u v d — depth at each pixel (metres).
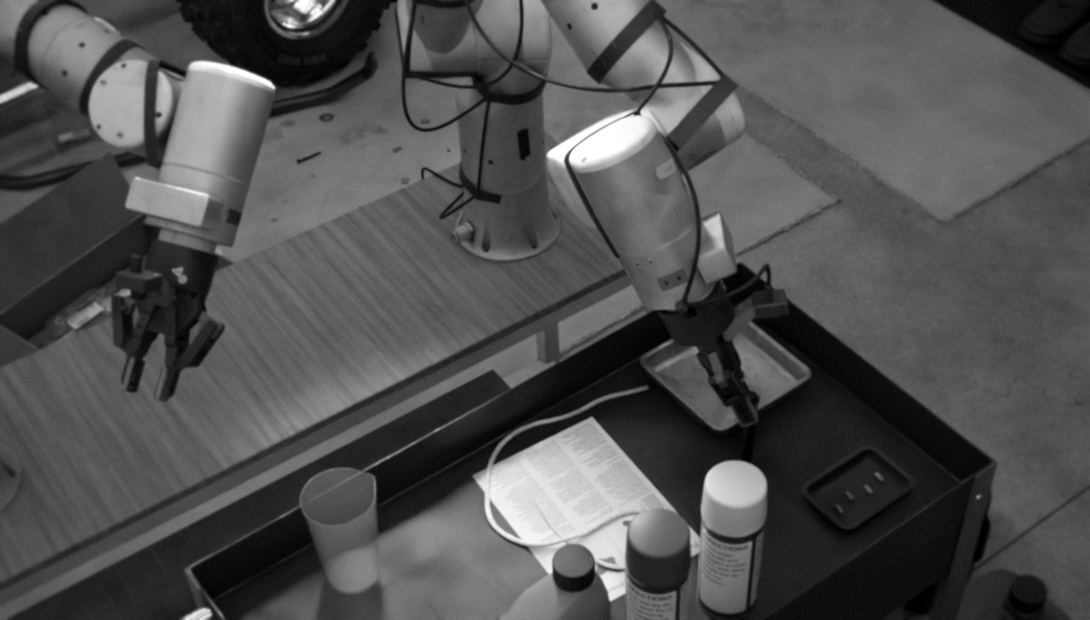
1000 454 2.890
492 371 2.744
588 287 2.275
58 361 2.199
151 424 2.106
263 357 2.191
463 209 2.354
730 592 1.624
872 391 1.858
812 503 1.752
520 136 2.182
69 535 1.973
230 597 1.707
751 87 3.734
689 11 3.980
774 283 3.245
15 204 3.510
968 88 3.702
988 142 3.551
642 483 1.803
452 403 2.692
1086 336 3.103
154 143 1.691
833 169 3.509
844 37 3.872
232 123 1.676
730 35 3.896
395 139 3.635
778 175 3.491
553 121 3.664
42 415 2.125
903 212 3.394
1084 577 2.684
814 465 1.814
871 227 3.362
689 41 1.682
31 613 2.404
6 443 2.090
